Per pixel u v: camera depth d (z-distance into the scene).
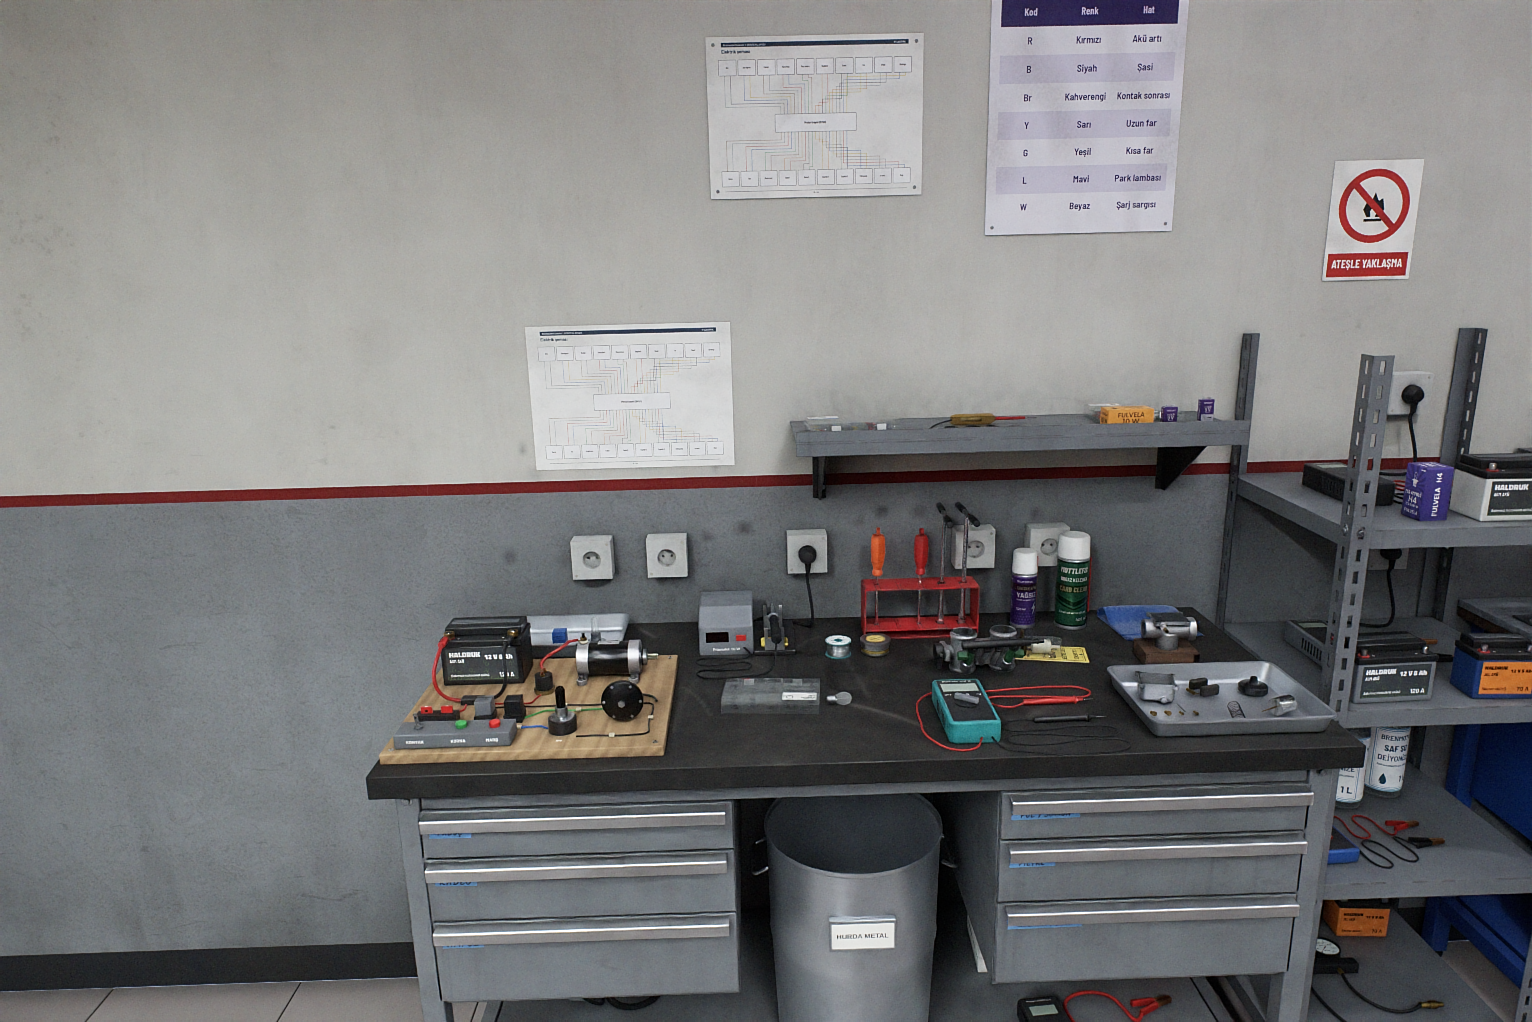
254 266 2.025
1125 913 1.693
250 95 1.946
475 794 1.606
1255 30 1.956
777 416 2.125
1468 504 1.804
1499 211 2.052
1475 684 1.854
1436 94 1.993
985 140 1.996
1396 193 2.036
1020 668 1.944
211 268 2.025
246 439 2.113
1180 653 1.921
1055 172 2.011
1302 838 1.677
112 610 2.200
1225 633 2.092
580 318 2.065
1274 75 1.977
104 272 2.022
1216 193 2.031
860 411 2.126
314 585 2.196
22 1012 2.367
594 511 2.168
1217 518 2.203
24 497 2.133
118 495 2.137
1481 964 2.409
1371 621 2.244
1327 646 1.820
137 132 1.958
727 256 2.041
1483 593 2.261
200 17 1.909
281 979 2.445
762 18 1.931
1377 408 1.685
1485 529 1.746
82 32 1.911
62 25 1.908
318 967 2.438
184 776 2.304
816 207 2.021
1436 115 2.003
